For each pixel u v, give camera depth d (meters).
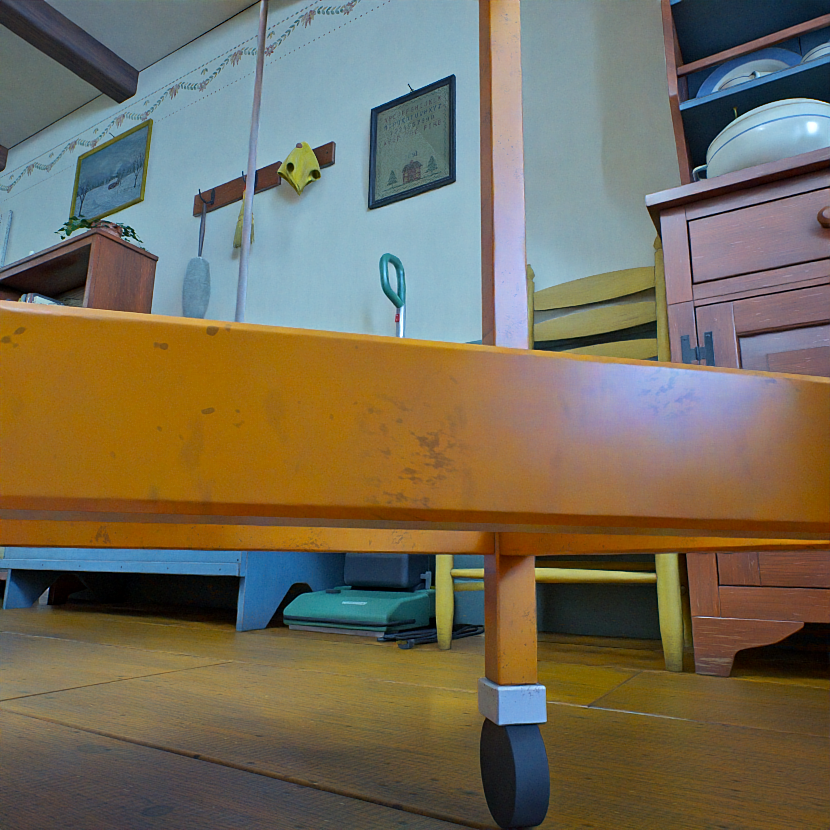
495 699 0.422
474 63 2.125
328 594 1.631
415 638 1.386
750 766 0.556
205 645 1.281
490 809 0.435
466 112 2.101
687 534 0.112
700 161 1.626
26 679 0.902
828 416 0.104
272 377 0.084
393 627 1.462
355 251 2.238
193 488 0.079
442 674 0.991
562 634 1.574
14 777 0.502
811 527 0.099
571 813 0.447
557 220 1.850
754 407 0.101
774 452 0.100
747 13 1.527
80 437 0.077
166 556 1.699
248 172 0.522
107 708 0.737
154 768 0.530
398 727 0.671
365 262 2.203
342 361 0.087
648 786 0.502
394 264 1.948
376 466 0.085
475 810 0.451
